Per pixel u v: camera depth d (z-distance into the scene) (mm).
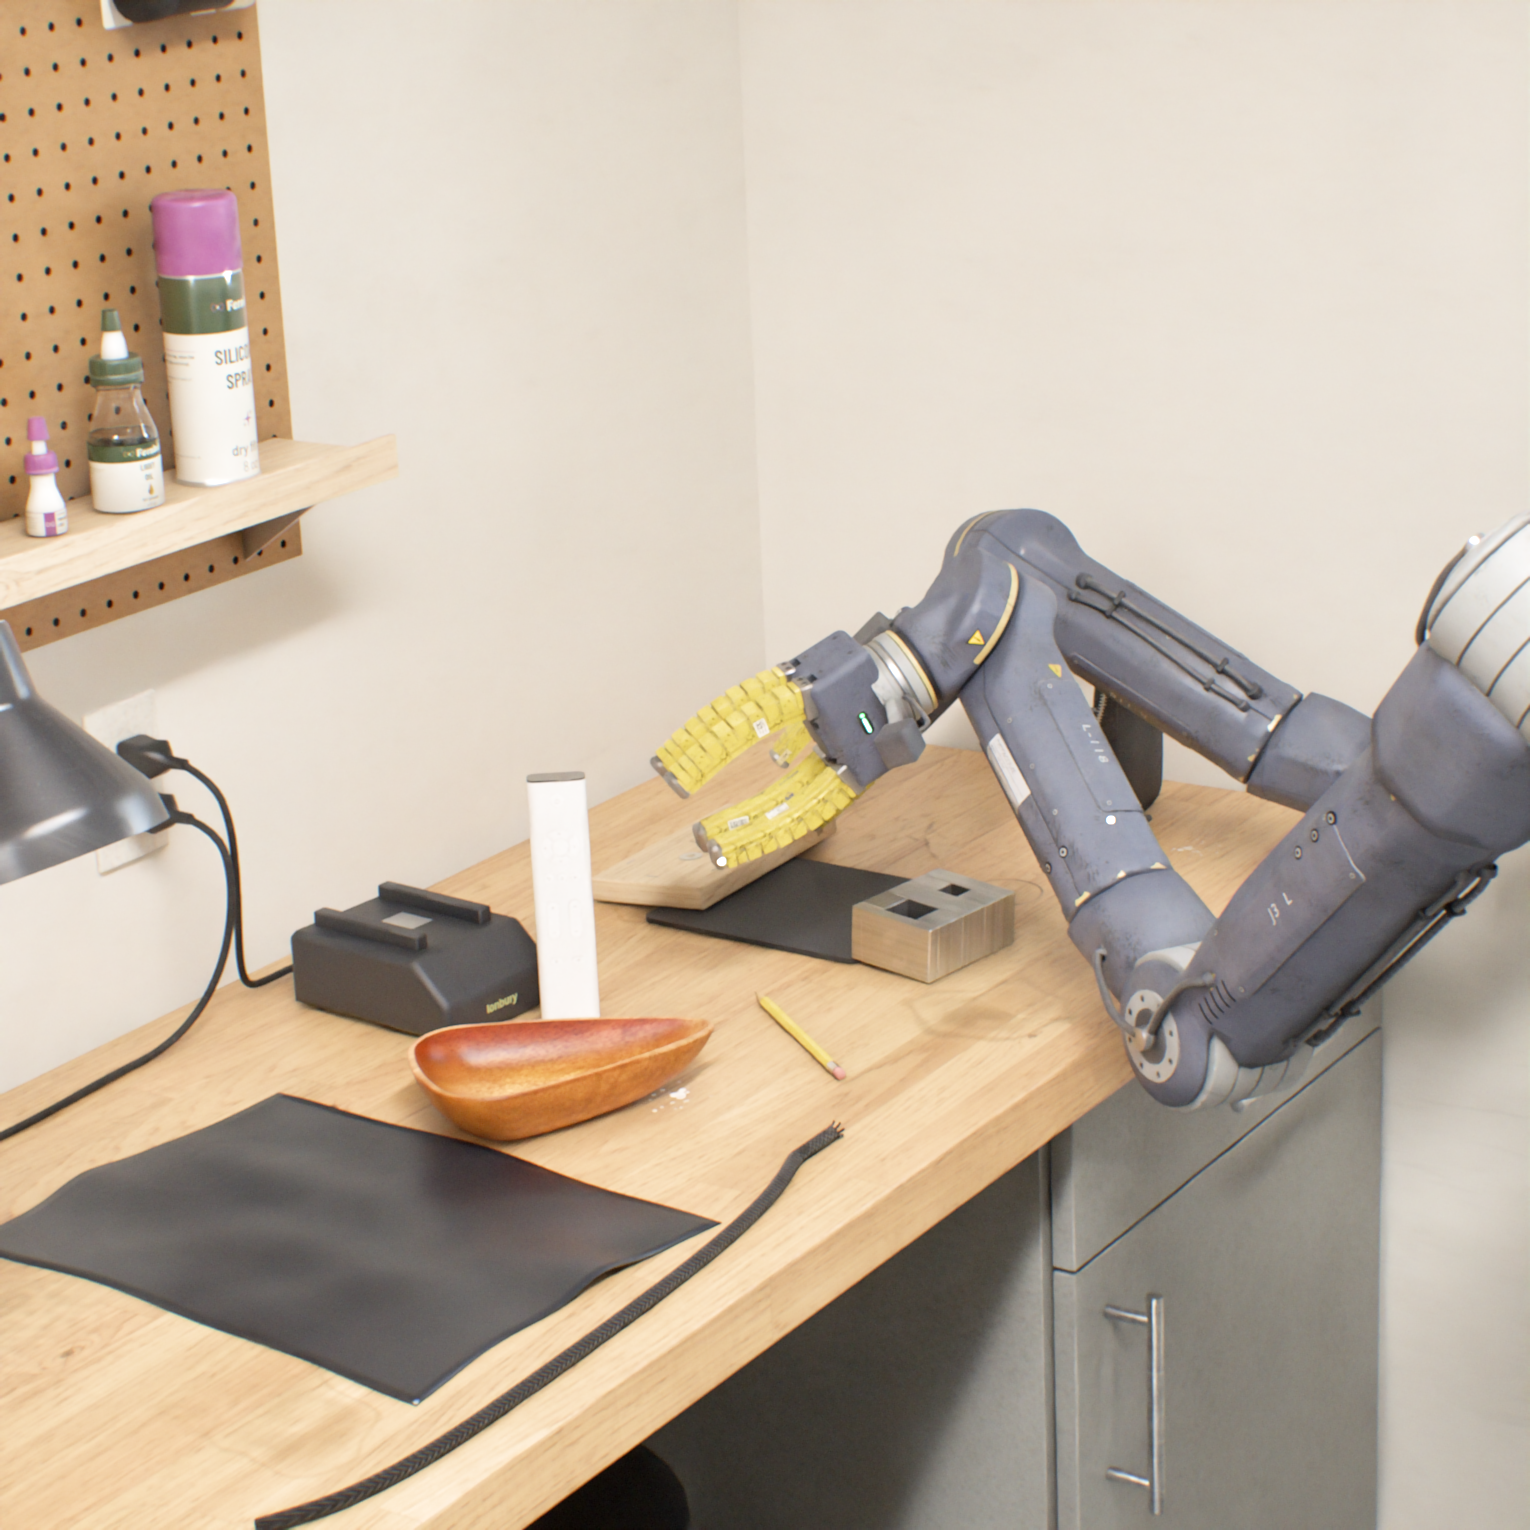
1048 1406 2483
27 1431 1910
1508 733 1895
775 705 2378
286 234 2515
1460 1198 2883
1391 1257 2934
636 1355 1965
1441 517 2724
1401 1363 2958
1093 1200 2453
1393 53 2641
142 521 2237
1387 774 1967
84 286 2323
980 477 2943
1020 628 2393
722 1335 2019
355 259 2581
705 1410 2656
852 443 3004
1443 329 2680
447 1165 2218
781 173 2968
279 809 2593
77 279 2316
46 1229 2153
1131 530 2878
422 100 2621
